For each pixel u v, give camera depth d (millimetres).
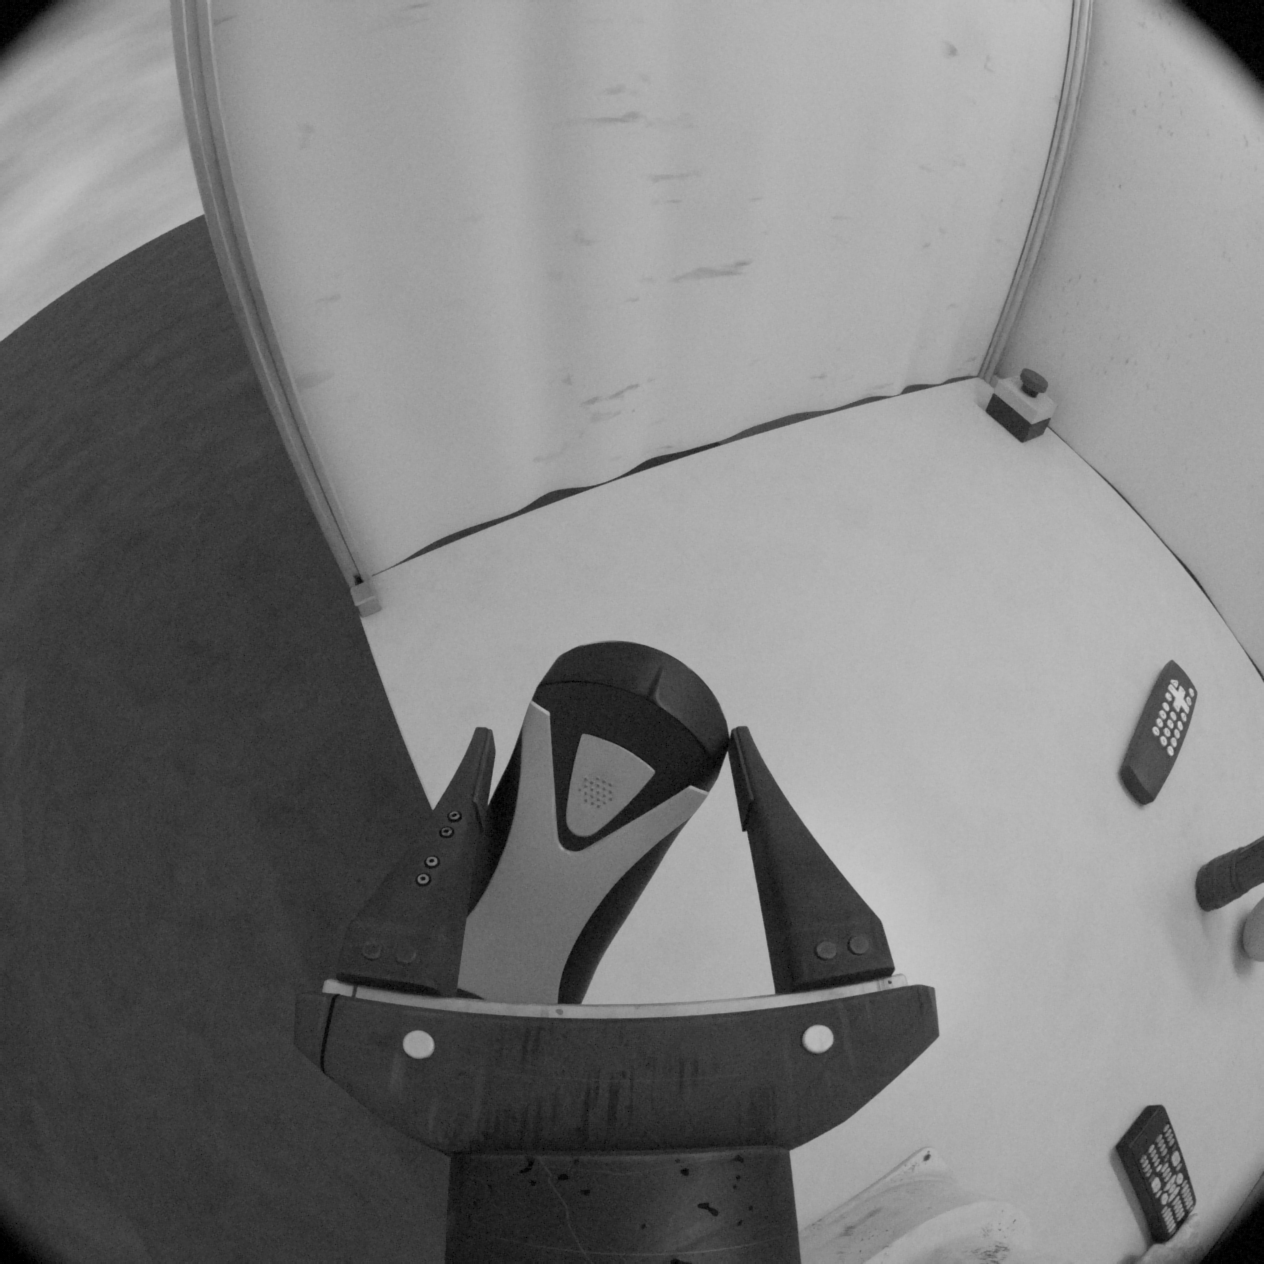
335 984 98
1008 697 409
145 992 834
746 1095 76
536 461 483
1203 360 370
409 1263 584
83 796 1070
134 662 1302
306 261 257
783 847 127
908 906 325
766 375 532
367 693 1276
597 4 191
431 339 347
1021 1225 136
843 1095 74
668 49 237
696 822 361
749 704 407
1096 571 491
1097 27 179
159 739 1181
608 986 304
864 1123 247
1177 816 338
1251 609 415
